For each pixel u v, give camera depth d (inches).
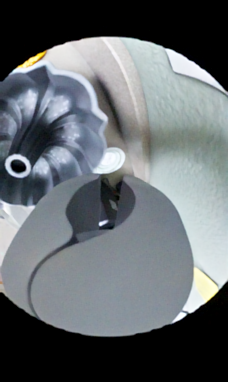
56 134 5.74
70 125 5.64
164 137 3.68
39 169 7.61
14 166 3.56
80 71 2.33
